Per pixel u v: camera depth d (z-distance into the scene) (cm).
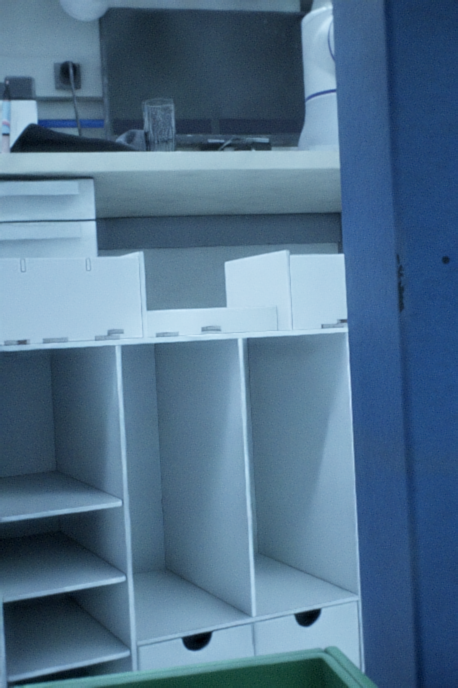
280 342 99.2
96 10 169.2
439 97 38.8
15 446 94.7
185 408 94.2
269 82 228.9
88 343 76.4
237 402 83.3
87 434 86.1
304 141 187.3
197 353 90.8
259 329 90.1
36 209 169.8
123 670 80.3
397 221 38.5
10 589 75.3
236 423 83.7
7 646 80.5
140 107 222.0
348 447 88.3
